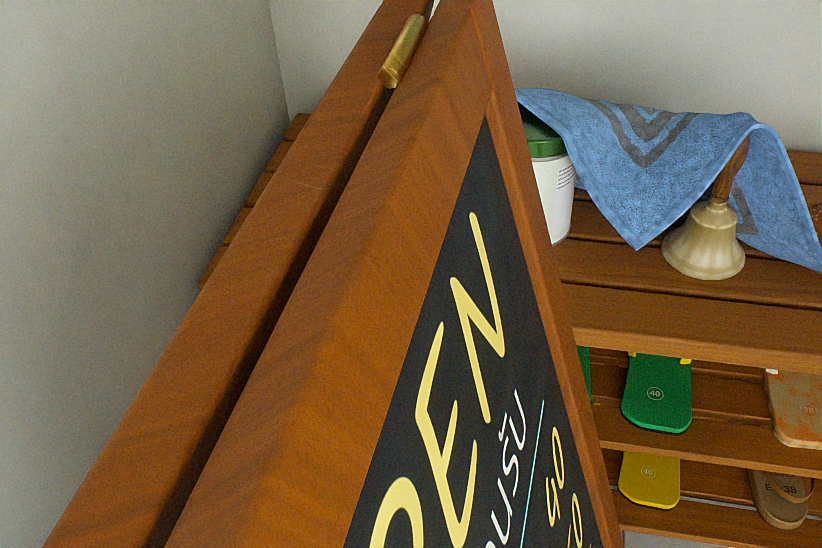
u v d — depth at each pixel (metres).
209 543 0.165
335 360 0.207
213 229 0.862
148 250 0.729
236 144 0.897
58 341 0.608
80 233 0.621
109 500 0.174
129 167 0.681
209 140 0.828
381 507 0.243
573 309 0.738
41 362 0.590
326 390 0.202
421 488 0.275
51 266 0.589
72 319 0.623
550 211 0.770
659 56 0.887
